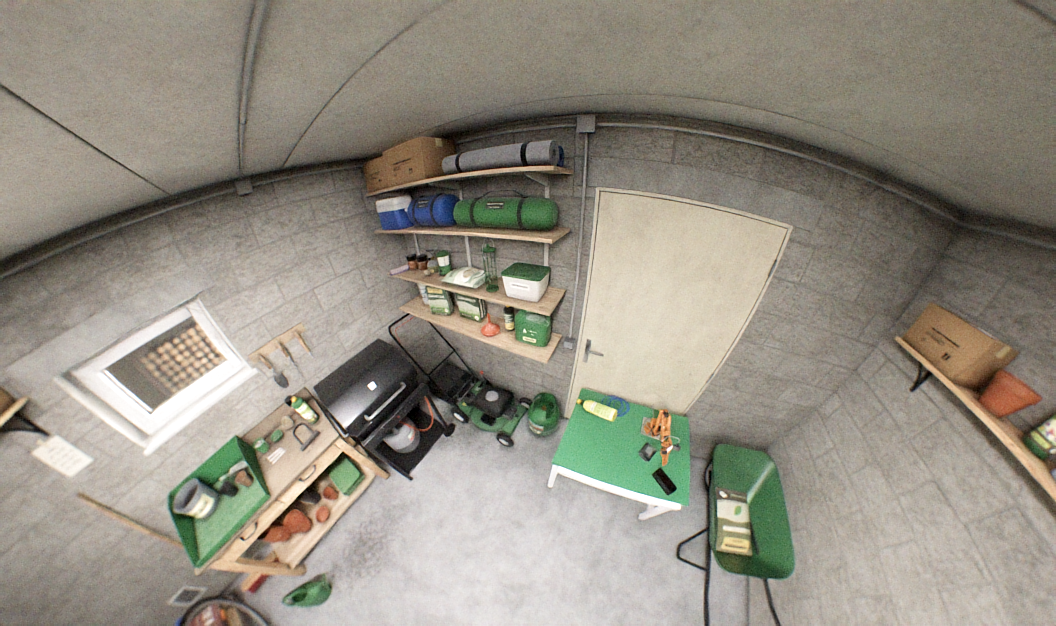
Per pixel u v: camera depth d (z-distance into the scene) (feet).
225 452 1.944
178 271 1.321
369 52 0.777
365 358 4.224
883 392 1.246
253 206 2.230
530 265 4.114
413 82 1.337
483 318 5.445
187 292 1.495
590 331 4.590
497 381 7.448
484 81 1.546
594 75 1.402
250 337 2.615
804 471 2.293
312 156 2.505
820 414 2.452
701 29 0.563
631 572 2.899
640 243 3.231
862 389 1.655
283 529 2.355
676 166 2.389
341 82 0.987
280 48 0.425
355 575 2.499
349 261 4.449
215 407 1.941
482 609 2.408
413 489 4.642
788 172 1.612
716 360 3.495
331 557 2.658
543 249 4.098
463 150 3.656
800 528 1.711
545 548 3.582
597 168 2.919
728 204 2.279
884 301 1.288
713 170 2.166
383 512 3.959
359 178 4.011
